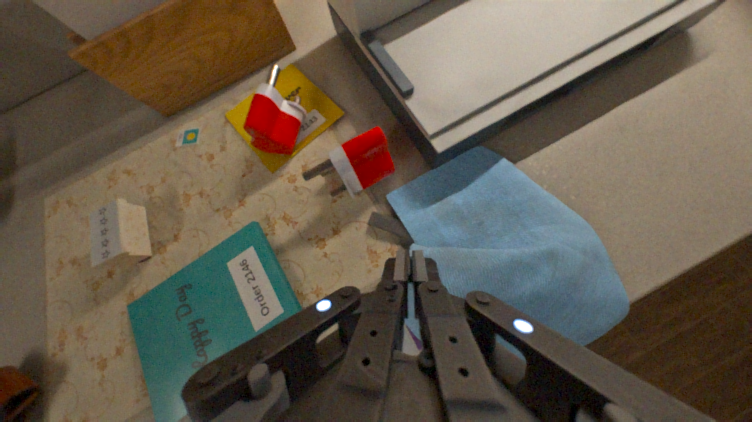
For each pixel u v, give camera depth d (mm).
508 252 136
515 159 202
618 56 200
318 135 233
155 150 258
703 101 195
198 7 203
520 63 177
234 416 53
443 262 135
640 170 186
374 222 194
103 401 188
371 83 240
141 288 212
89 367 198
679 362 837
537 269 133
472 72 181
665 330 869
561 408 55
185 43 220
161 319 192
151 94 243
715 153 182
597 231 178
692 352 840
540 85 175
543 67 174
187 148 253
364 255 194
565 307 143
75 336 207
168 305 194
